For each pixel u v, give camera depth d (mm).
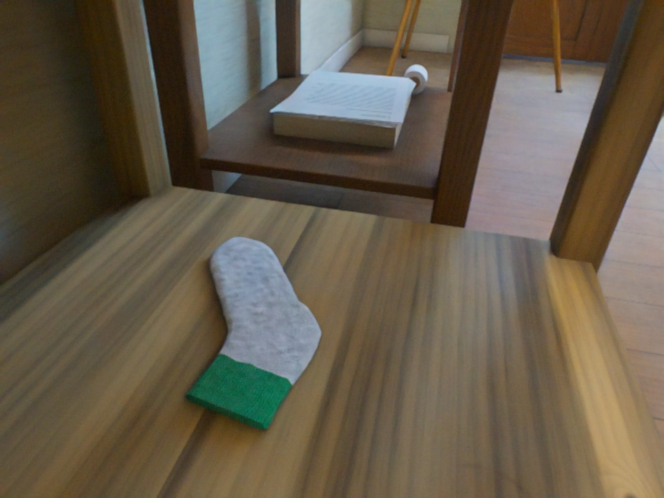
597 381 393
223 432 339
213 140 801
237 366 380
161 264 503
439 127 902
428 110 988
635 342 697
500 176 1167
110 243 532
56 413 347
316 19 1573
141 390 367
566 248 537
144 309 444
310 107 836
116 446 327
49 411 348
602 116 464
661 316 748
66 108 569
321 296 470
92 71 548
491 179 1150
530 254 549
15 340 405
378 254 536
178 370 385
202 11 846
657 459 336
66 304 445
